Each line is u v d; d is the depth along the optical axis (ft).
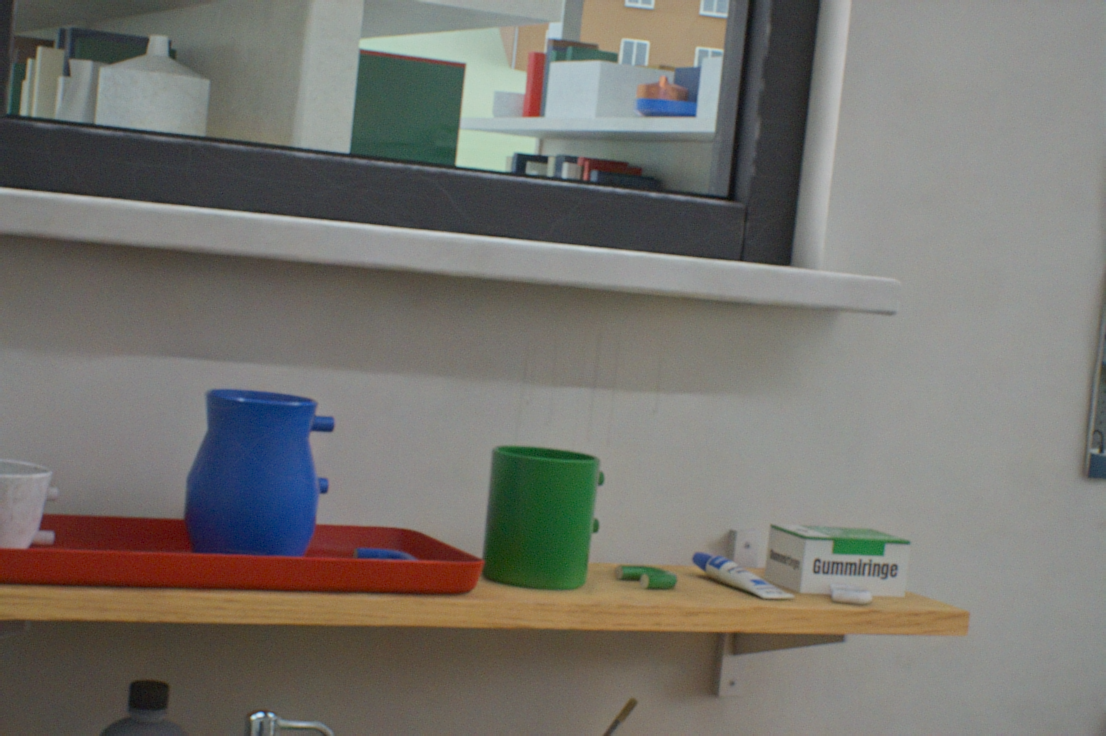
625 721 6.064
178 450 5.449
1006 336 6.476
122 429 5.384
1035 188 6.467
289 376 5.552
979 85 6.346
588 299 5.885
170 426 5.434
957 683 6.529
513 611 5.182
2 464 5.031
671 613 5.364
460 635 5.826
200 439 5.470
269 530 5.038
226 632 5.550
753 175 6.233
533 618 5.207
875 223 6.244
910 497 6.390
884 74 6.206
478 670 5.859
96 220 5.040
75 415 5.331
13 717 5.342
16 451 5.280
